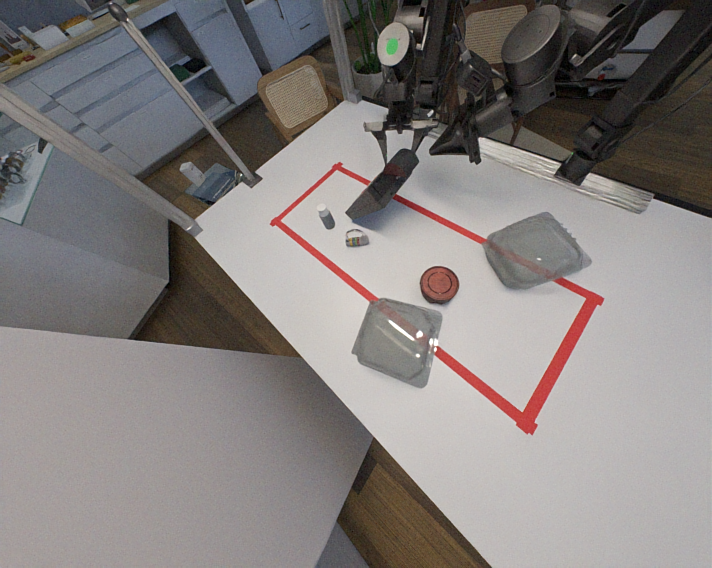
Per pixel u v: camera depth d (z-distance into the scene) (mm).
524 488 365
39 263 1060
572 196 585
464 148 420
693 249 485
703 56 1893
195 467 277
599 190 558
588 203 570
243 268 644
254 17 2420
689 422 370
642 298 459
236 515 266
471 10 1355
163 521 215
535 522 347
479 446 396
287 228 685
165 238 1776
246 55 2392
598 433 380
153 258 1577
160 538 204
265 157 2197
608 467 361
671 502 335
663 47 361
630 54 1593
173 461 265
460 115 390
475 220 598
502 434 399
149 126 2140
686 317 433
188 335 1478
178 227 1947
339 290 568
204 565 210
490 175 656
